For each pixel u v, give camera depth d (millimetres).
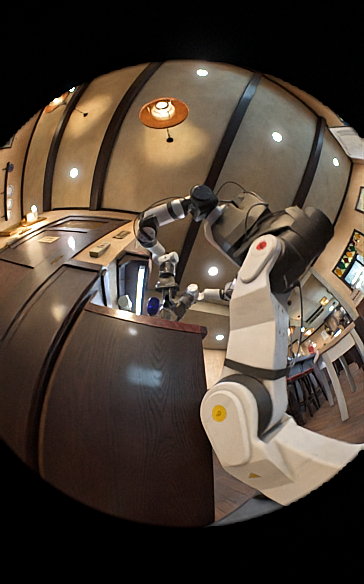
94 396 195
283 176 1134
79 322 319
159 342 374
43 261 399
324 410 525
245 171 1209
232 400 145
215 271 2344
